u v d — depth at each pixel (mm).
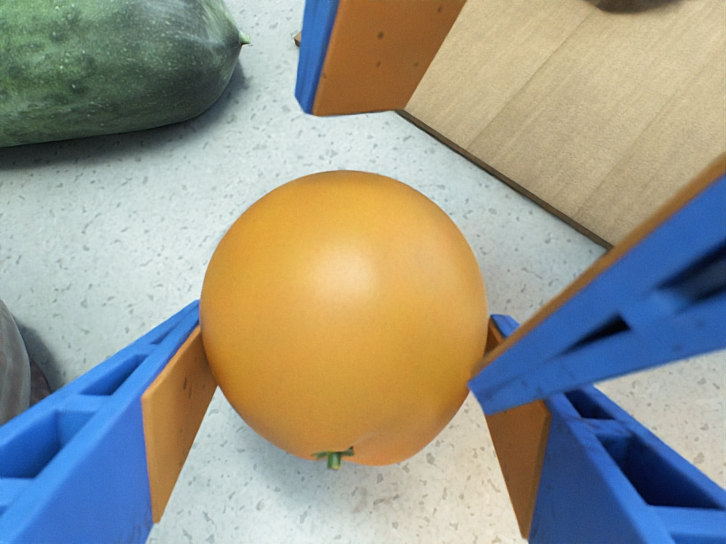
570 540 62
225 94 207
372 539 146
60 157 205
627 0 197
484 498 147
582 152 177
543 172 176
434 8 64
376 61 67
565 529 64
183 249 185
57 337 178
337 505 150
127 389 68
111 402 65
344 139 194
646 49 188
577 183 173
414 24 65
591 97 184
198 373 90
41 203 198
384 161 189
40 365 175
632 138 177
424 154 188
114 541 63
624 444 65
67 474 52
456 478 149
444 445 153
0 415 125
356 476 152
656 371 154
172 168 197
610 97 183
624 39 191
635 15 194
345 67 65
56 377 173
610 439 64
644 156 174
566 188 173
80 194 197
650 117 179
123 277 183
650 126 177
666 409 150
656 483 60
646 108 180
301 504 151
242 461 157
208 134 201
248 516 152
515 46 195
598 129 179
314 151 193
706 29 189
